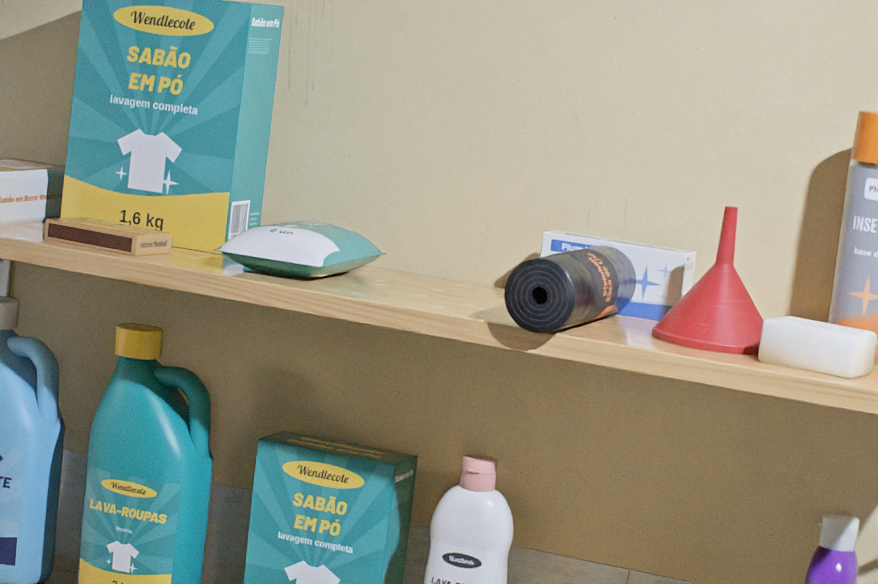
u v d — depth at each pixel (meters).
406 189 2.443
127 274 2.296
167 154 2.419
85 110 2.449
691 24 2.312
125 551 2.398
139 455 2.384
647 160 2.340
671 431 2.352
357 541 2.351
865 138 2.150
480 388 2.428
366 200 2.461
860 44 2.248
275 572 2.385
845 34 2.253
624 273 2.248
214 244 2.408
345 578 2.359
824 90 2.265
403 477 2.358
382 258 2.459
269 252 2.283
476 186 2.413
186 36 2.401
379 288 2.292
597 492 2.387
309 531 2.368
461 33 2.406
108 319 2.592
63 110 2.595
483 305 2.258
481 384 2.427
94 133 2.447
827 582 2.160
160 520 2.384
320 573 2.368
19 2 2.607
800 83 2.274
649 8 2.327
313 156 2.481
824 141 2.269
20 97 2.616
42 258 2.332
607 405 2.376
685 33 2.315
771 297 2.302
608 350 2.111
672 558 2.361
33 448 2.454
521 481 2.418
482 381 2.426
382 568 2.345
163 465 2.378
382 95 2.445
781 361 2.087
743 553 2.332
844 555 2.170
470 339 2.162
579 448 2.391
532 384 2.405
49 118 2.603
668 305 2.279
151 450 2.380
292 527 2.374
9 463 2.451
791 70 2.276
